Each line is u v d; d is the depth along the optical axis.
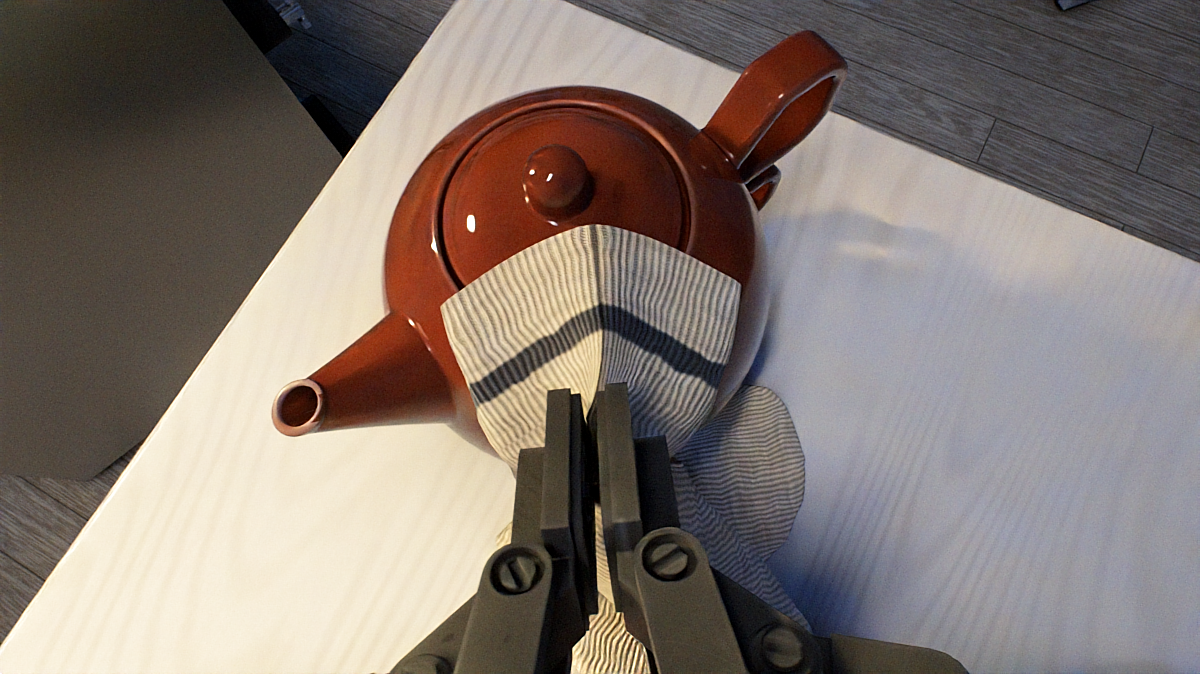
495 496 0.274
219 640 0.263
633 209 0.170
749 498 0.266
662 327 0.169
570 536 0.117
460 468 0.278
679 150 0.185
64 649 0.265
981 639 0.252
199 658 0.262
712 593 0.105
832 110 1.247
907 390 0.279
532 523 0.127
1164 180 1.180
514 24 0.338
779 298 0.292
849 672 0.100
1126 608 0.253
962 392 0.278
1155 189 1.176
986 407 0.276
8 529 1.096
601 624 0.248
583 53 0.332
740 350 0.195
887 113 1.240
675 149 0.184
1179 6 1.277
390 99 0.330
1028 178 1.192
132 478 0.282
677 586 0.106
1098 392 0.275
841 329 0.287
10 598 1.065
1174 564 0.256
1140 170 1.187
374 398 0.178
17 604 1.062
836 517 0.266
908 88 1.253
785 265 0.297
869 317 0.288
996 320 0.286
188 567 0.271
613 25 0.336
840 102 1.251
